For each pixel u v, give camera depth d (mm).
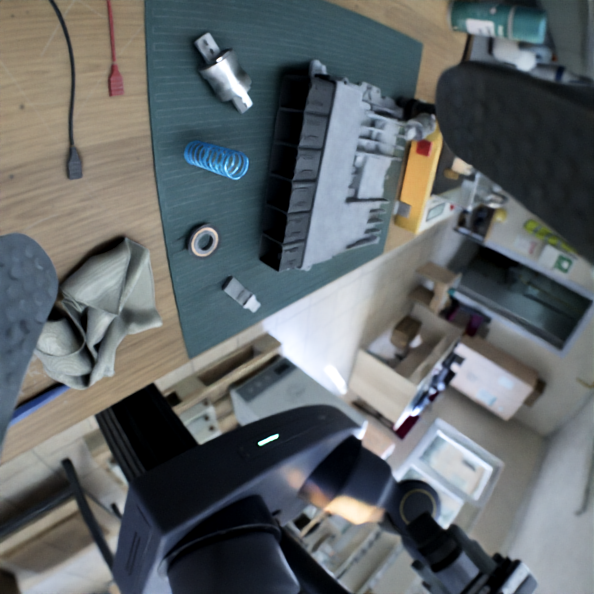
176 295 289
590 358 3303
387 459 3937
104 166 189
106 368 216
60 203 177
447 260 4418
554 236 3161
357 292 2628
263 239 327
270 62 234
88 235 203
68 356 193
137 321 254
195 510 277
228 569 249
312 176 285
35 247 61
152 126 197
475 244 5570
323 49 261
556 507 2517
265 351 1820
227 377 1642
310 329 2341
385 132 339
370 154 339
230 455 351
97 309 204
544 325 4005
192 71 194
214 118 228
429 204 505
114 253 211
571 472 2709
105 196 200
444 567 235
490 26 337
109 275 208
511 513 3233
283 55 237
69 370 194
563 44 661
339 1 243
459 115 54
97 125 171
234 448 363
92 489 1414
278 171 294
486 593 225
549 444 3908
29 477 1071
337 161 299
